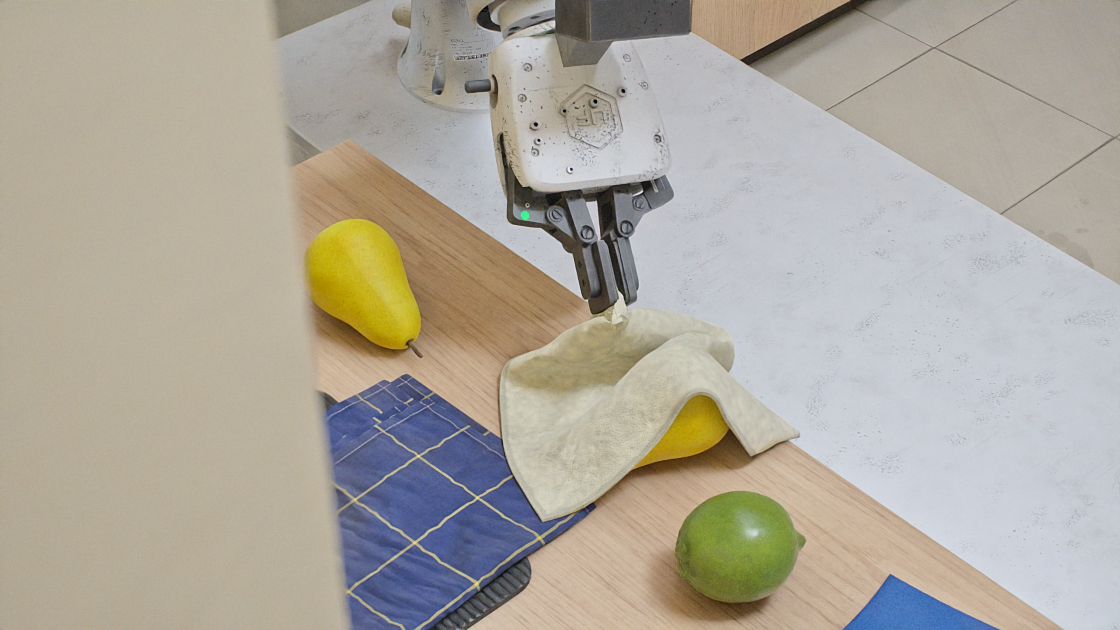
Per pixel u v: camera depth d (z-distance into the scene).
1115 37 2.912
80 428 0.095
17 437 0.092
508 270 1.284
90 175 0.087
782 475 1.131
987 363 1.442
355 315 1.204
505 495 1.112
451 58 1.695
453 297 1.262
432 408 1.174
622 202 1.143
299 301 0.101
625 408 1.108
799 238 1.564
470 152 1.663
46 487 0.095
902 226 1.576
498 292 1.266
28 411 0.092
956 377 1.430
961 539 1.302
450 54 1.693
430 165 1.648
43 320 0.090
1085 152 2.676
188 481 0.102
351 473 1.123
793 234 1.569
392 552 1.073
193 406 0.100
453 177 1.634
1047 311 1.490
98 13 0.083
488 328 1.237
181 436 0.100
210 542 0.106
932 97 2.787
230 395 0.101
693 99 1.725
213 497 0.104
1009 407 1.404
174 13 0.086
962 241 1.560
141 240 0.091
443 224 1.324
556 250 1.554
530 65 1.129
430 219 1.329
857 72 2.841
